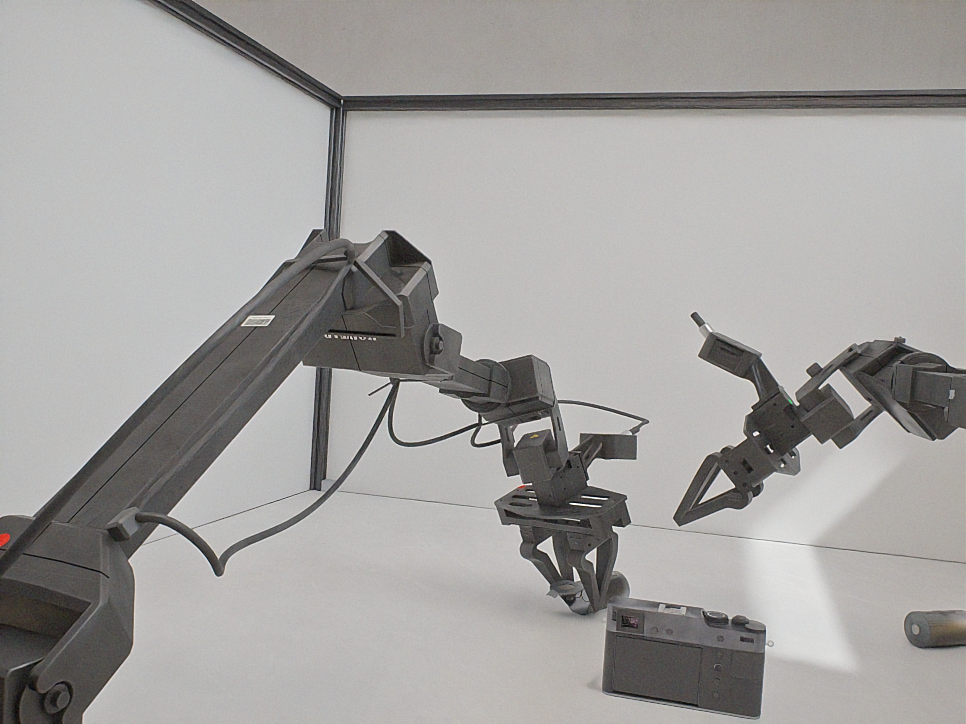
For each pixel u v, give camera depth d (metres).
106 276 0.961
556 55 2.075
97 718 0.599
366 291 0.529
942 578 1.130
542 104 1.347
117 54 0.954
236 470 1.241
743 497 0.784
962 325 1.219
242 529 1.160
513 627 0.838
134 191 0.995
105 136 0.945
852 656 0.816
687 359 1.316
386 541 1.143
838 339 1.261
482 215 1.395
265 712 0.624
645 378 1.333
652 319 1.329
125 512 0.356
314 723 0.612
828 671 0.774
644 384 1.333
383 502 1.395
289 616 0.830
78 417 0.934
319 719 0.619
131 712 0.612
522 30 2.093
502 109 1.378
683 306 1.317
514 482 1.388
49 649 0.318
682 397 1.319
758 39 1.966
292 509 1.302
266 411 1.309
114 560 0.351
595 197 1.348
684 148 1.313
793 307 1.276
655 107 1.316
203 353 0.285
